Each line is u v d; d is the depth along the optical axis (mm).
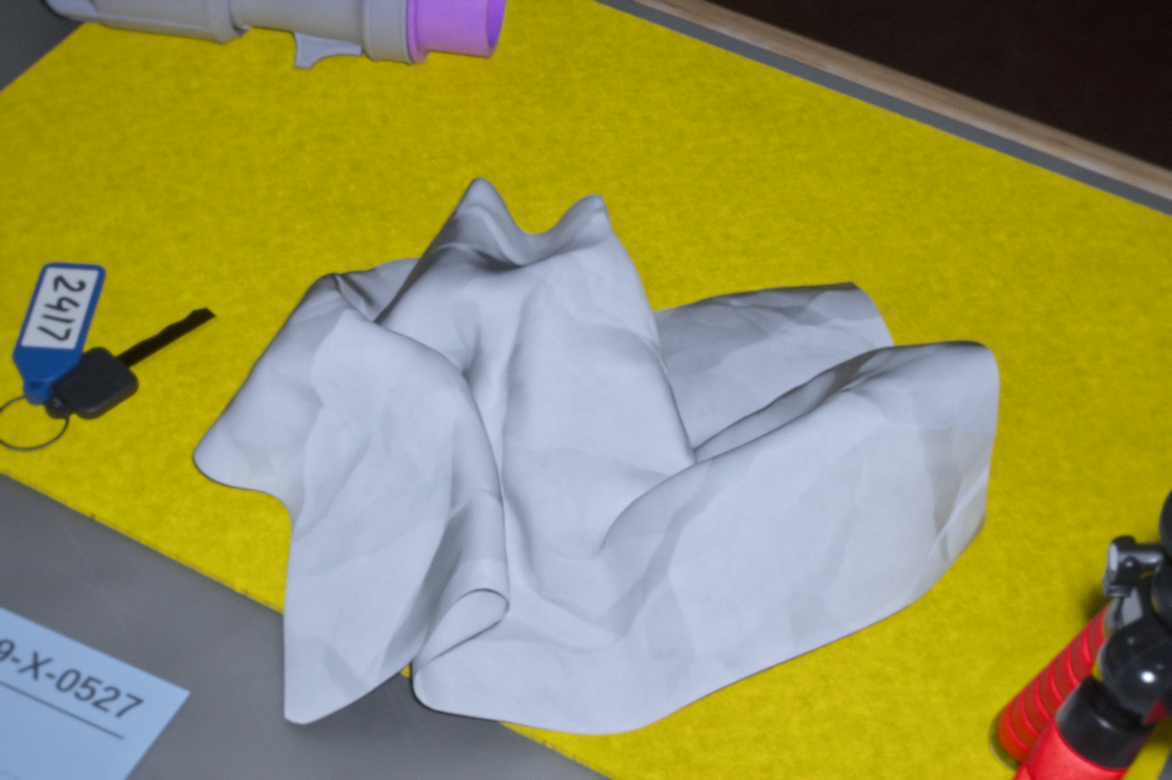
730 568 626
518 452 663
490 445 618
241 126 795
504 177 779
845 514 637
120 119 796
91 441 692
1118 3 2386
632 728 622
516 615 642
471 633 596
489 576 586
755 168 785
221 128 794
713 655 619
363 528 639
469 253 664
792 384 707
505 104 805
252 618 652
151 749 620
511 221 700
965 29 2350
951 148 794
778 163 787
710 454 682
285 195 770
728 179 780
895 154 791
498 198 698
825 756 619
